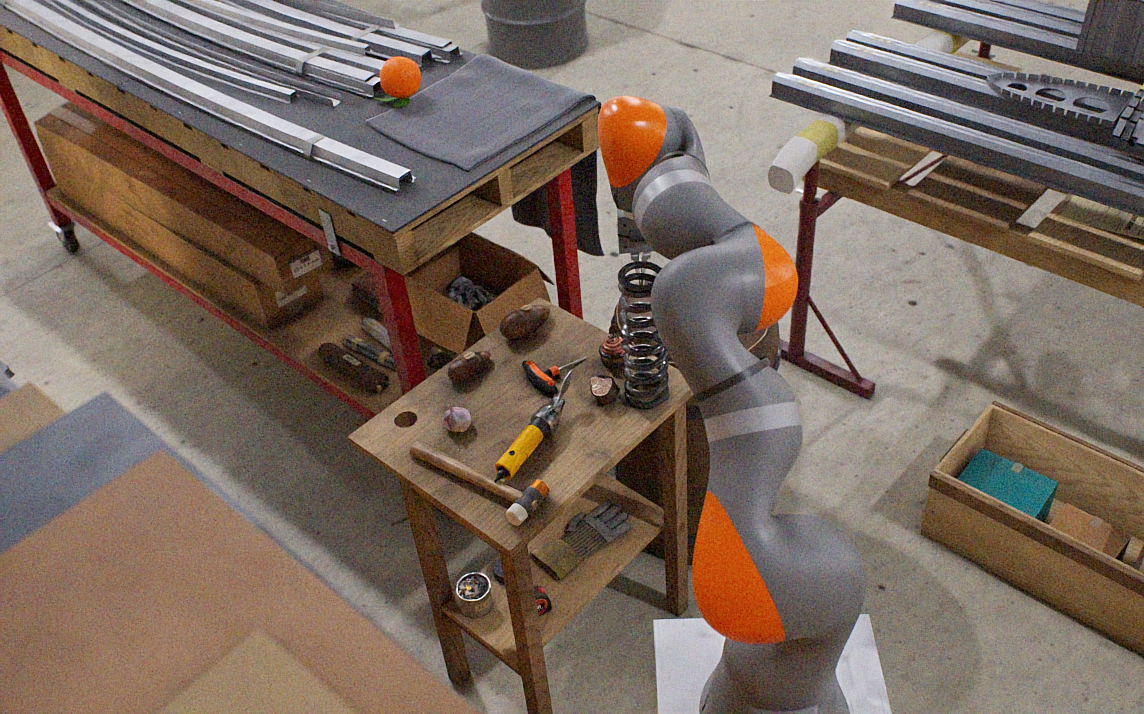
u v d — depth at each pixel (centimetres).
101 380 356.2
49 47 312.6
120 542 89.9
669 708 183.1
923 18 325.2
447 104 271.8
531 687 229.7
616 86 479.9
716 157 431.0
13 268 407.0
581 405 221.8
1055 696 250.5
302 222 262.0
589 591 241.8
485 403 224.2
